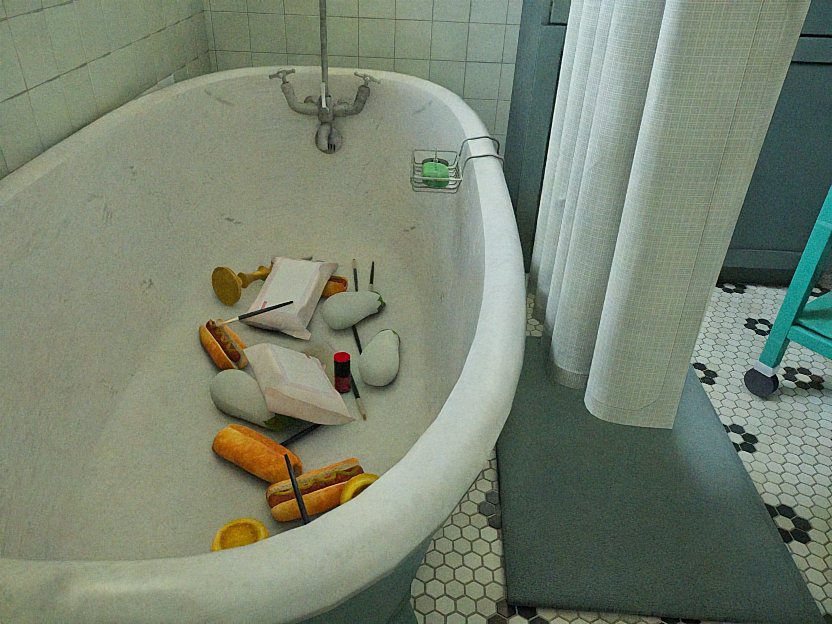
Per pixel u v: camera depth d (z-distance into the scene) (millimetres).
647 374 620
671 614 1005
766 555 1102
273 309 1294
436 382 1125
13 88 1018
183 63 1742
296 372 1052
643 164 525
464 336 911
